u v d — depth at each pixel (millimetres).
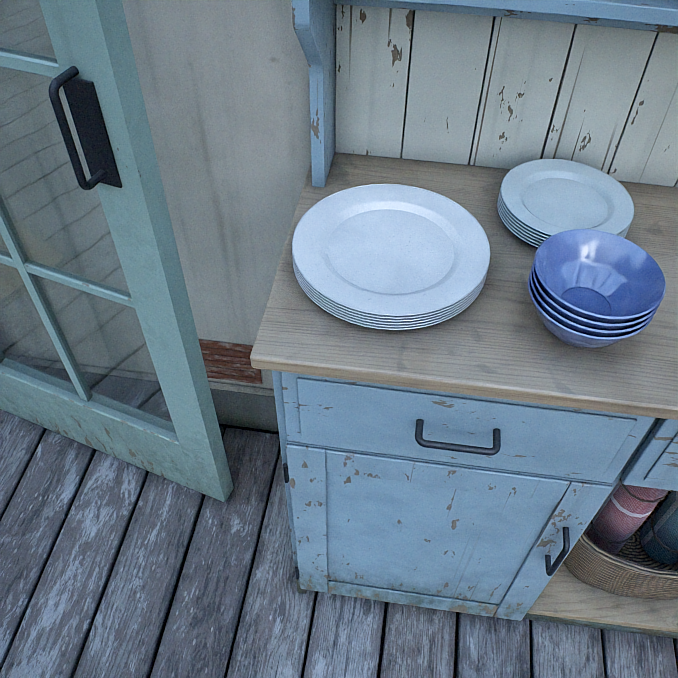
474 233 875
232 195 1186
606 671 1368
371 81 964
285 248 911
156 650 1406
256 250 1279
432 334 808
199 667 1367
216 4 926
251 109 1048
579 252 801
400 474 967
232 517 1595
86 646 1389
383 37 911
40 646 1386
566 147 995
